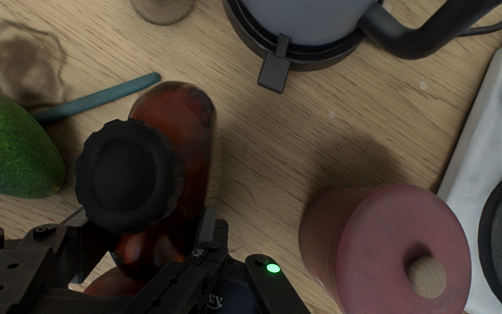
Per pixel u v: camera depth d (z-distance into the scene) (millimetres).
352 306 189
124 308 68
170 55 305
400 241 189
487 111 295
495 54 321
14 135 236
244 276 103
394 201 193
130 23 304
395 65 325
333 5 230
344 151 315
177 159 97
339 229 201
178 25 308
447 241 193
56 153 267
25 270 75
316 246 243
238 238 301
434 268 171
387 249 188
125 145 89
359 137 317
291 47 291
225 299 104
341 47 302
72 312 73
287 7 242
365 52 323
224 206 301
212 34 310
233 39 312
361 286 188
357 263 188
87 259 121
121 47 301
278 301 86
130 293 156
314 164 311
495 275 276
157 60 304
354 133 317
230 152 305
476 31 328
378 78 323
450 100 329
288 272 303
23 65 292
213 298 106
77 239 114
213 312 107
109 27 302
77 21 299
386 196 195
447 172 308
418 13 331
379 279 187
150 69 303
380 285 187
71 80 295
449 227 195
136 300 71
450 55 332
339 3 229
